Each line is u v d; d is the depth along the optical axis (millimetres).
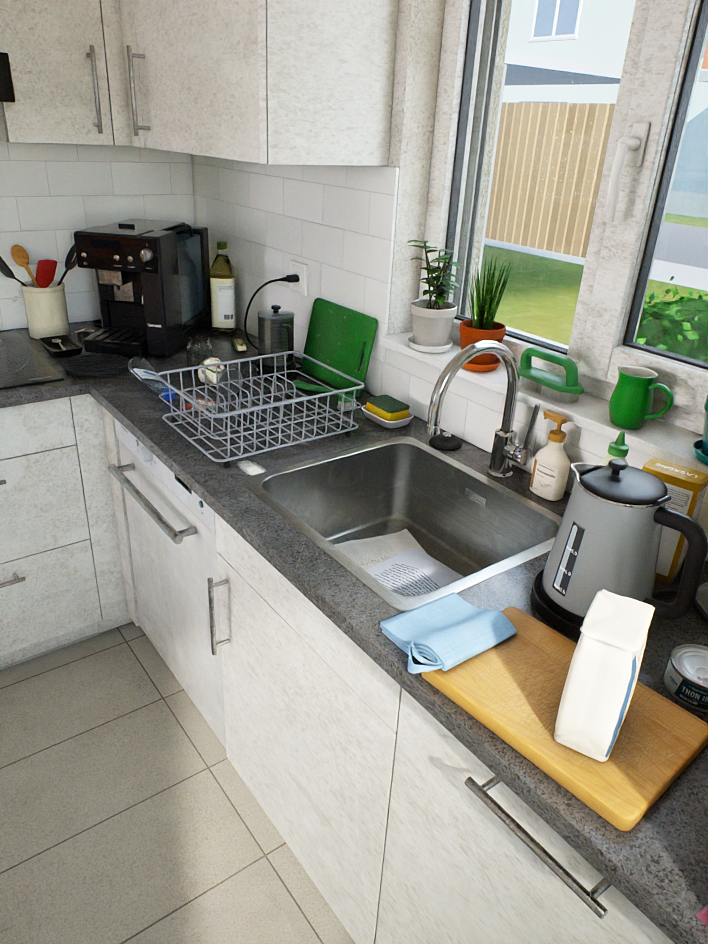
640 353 1297
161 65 1668
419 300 1652
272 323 1846
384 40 1478
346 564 1127
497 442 1413
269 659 1376
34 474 1881
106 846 1628
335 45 1418
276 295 2127
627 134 1207
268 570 1280
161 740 1911
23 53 1700
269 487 1400
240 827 1687
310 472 1454
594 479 951
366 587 1076
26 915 1480
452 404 1608
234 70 1415
